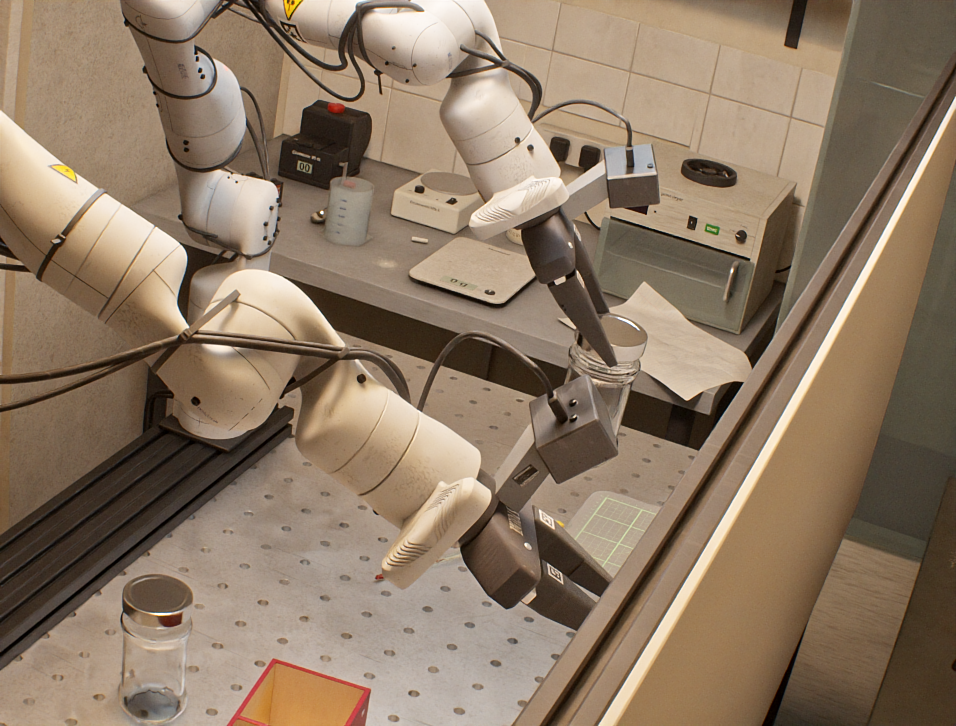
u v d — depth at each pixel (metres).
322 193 2.946
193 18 1.520
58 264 0.983
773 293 2.865
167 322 0.991
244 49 2.997
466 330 2.574
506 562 1.062
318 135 3.006
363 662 1.713
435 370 1.117
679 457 2.258
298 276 2.662
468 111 1.398
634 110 2.914
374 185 3.028
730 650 1.008
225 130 1.708
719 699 1.056
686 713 0.875
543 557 1.155
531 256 1.450
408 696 1.672
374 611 1.803
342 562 1.883
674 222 2.644
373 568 1.882
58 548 1.732
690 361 2.538
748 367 2.586
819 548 1.627
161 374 1.023
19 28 2.307
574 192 1.459
